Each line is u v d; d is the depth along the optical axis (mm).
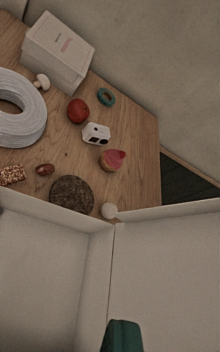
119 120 703
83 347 324
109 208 480
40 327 334
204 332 241
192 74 711
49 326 342
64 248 410
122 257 347
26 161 441
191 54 656
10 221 371
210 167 1150
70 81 560
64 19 609
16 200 332
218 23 579
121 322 71
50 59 515
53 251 395
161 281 294
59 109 559
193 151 1051
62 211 352
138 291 304
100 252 390
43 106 460
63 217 378
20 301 332
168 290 283
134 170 644
